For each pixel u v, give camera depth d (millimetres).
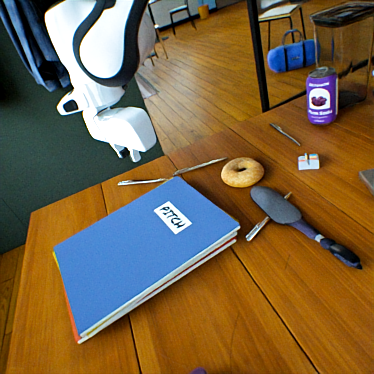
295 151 669
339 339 352
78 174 1844
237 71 3510
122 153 696
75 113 1666
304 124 749
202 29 6182
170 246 503
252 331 386
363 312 368
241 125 835
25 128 1618
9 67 1462
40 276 574
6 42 1411
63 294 523
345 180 555
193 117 2816
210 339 393
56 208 754
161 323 429
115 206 691
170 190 630
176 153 810
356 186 536
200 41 5333
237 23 5697
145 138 587
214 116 2708
